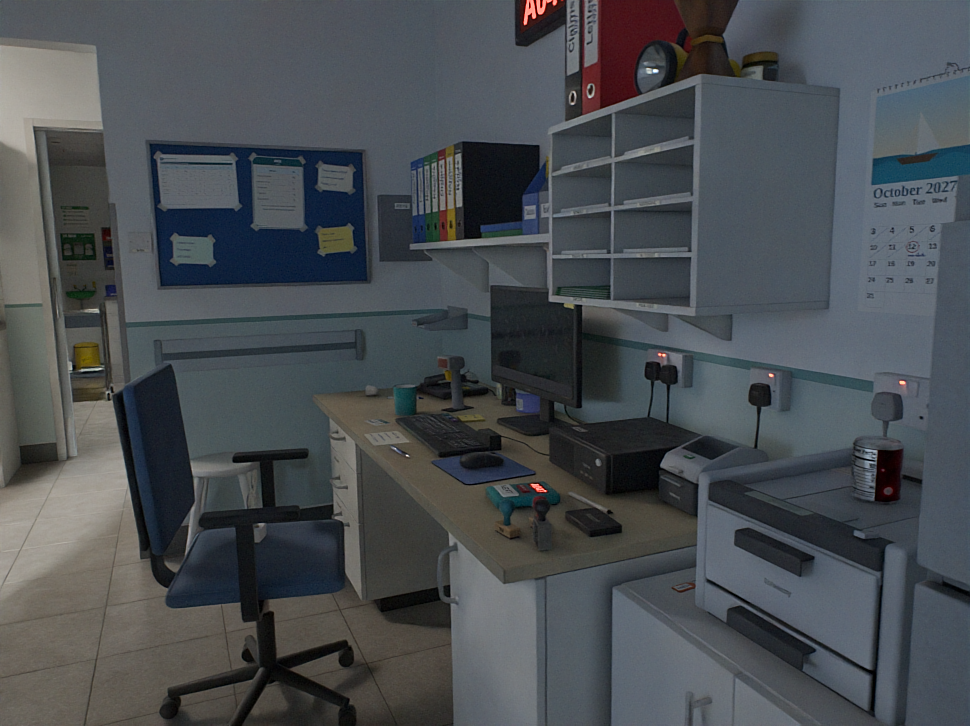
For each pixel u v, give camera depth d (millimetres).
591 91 1672
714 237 1322
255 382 3249
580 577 1301
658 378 1915
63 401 4766
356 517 2577
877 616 895
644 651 1225
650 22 1630
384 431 2241
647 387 2040
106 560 3147
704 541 1175
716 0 1314
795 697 968
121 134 2923
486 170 2434
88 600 2776
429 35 3358
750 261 1362
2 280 4515
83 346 8117
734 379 1720
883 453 1064
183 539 3207
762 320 1625
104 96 2883
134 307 3020
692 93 1349
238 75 3064
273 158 3144
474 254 2953
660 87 1439
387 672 2261
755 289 1375
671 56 1416
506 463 1858
